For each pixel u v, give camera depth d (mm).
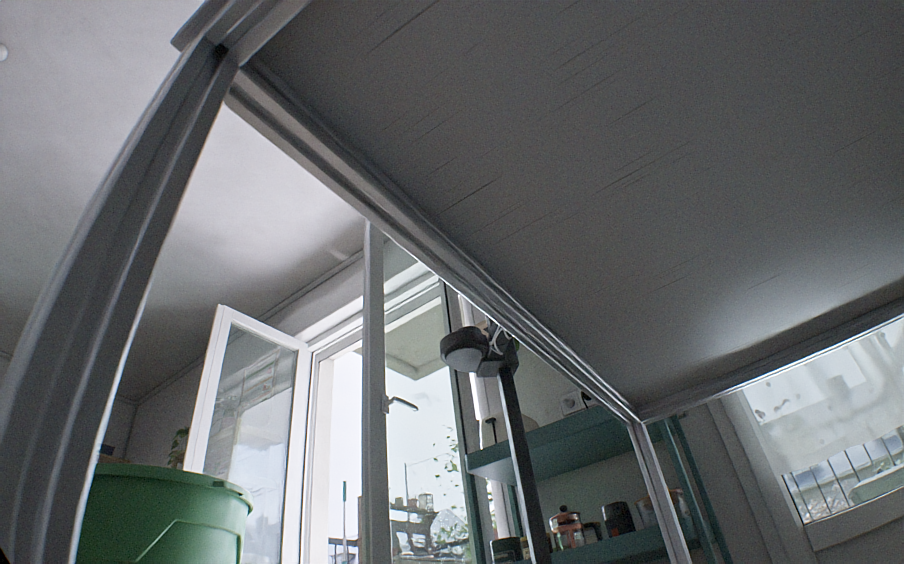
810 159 504
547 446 1426
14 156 2286
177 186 227
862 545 1097
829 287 740
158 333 3711
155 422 4108
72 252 167
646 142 460
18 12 1722
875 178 543
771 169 510
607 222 544
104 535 1126
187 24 318
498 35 360
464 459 1587
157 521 1210
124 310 176
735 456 1412
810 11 365
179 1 1895
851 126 472
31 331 149
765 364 920
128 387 4317
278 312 3630
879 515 1088
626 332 754
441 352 1220
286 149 375
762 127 461
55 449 137
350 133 410
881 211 598
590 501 1629
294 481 2507
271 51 344
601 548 1169
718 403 1519
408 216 452
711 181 513
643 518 1499
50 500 124
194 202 2759
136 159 211
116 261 189
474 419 2019
